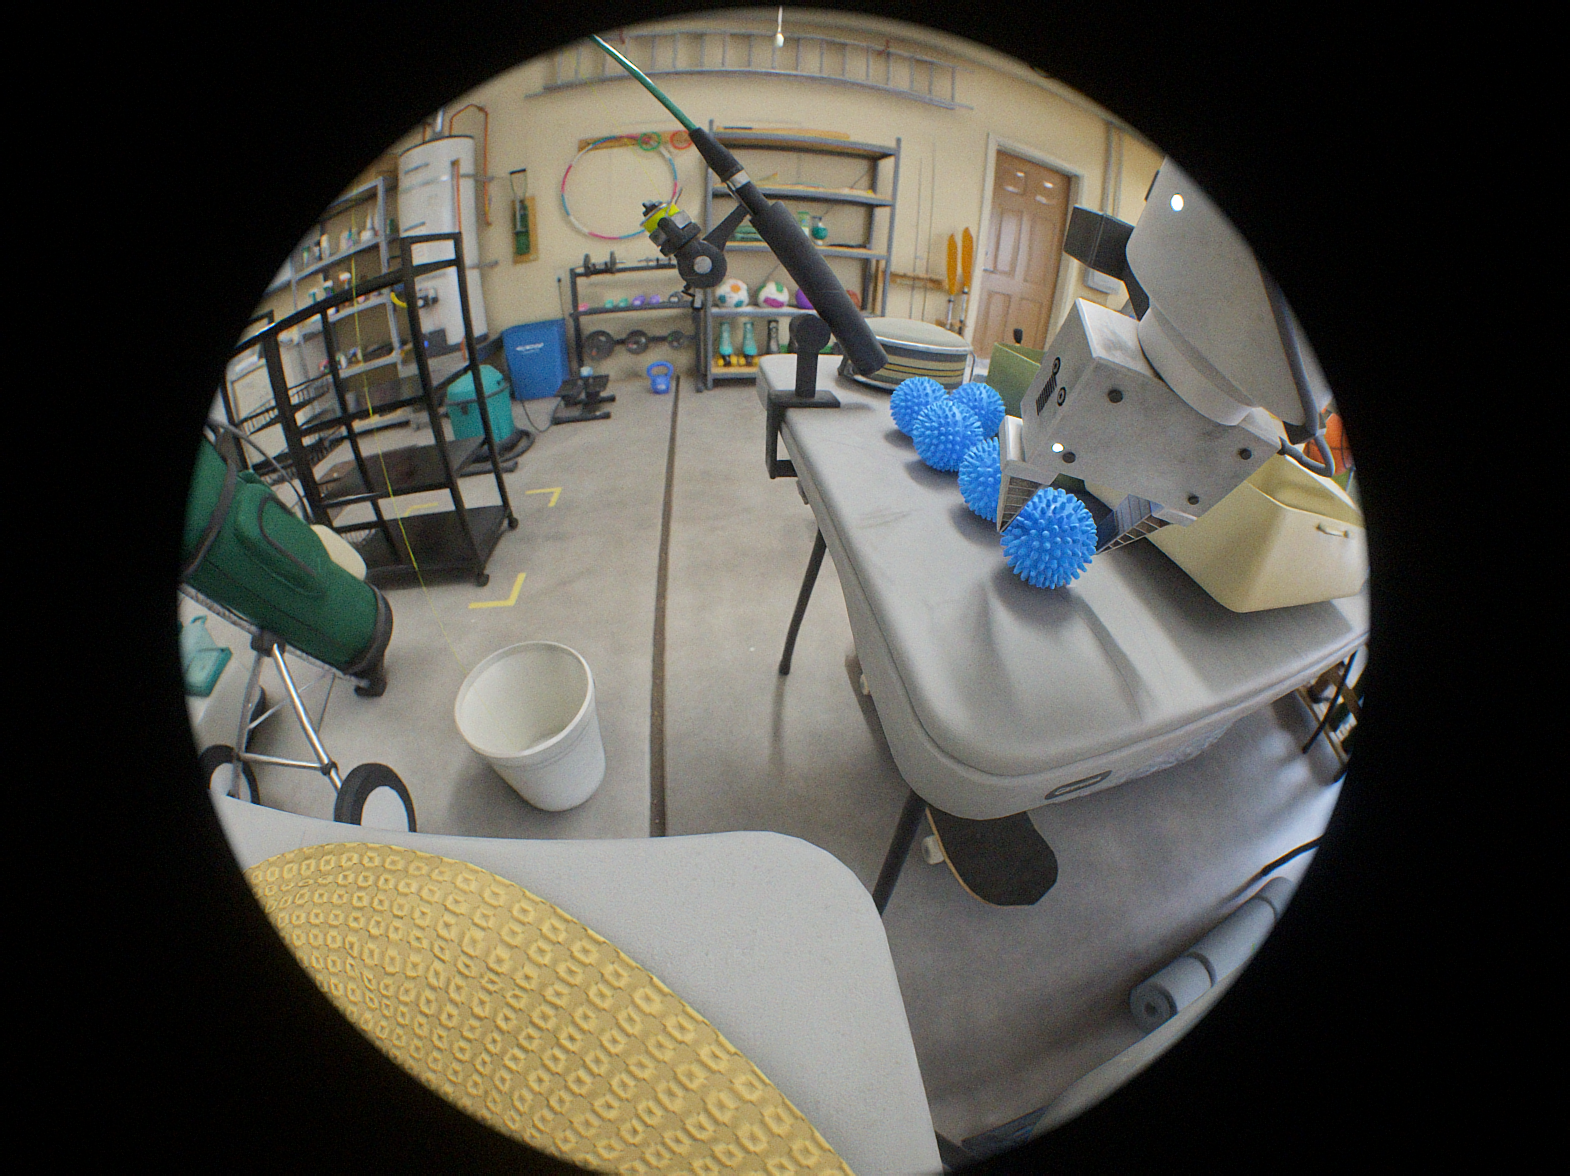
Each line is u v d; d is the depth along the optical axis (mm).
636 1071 96
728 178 369
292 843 132
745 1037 115
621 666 1206
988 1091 489
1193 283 89
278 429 2246
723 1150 77
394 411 2691
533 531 1671
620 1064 98
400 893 127
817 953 138
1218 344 94
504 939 124
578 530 1680
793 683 1190
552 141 2020
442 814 844
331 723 962
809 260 430
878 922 148
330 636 830
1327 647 257
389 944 111
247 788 676
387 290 2061
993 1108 459
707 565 1542
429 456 1332
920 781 240
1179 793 913
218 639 1108
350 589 883
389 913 120
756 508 1826
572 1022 106
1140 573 318
